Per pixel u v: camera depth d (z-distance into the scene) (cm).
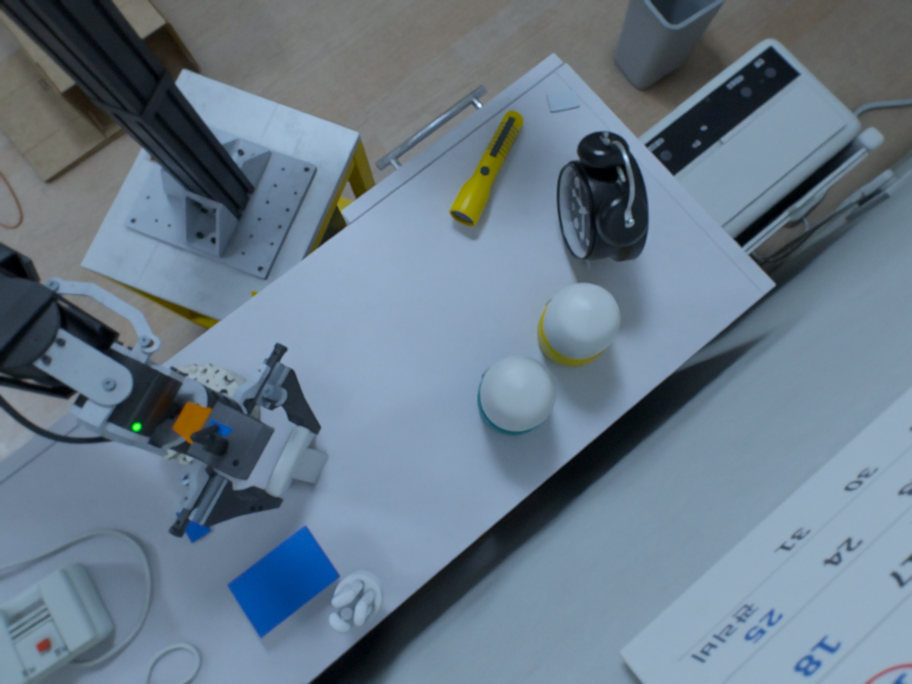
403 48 160.7
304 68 159.7
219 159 90.3
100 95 68.6
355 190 121.5
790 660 19.5
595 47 160.7
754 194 92.3
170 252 100.6
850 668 17.4
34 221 151.7
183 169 84.7
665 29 134.5
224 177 91.6
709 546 33.4
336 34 161.6
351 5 163.2
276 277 99.7
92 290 46.2
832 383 42.5
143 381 45.0
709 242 71.6
